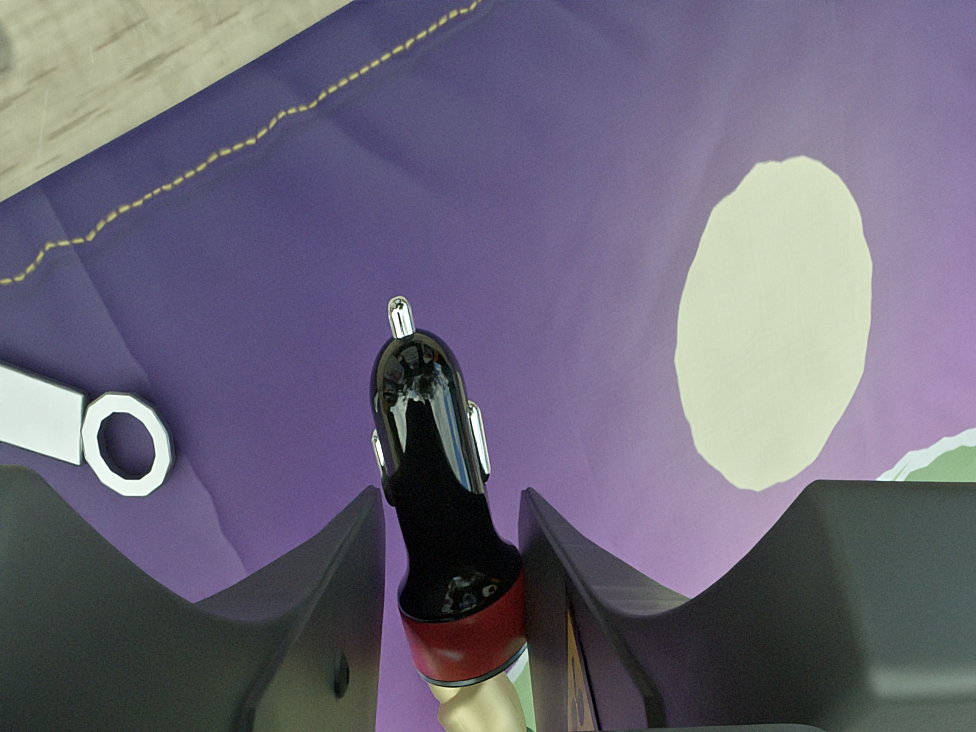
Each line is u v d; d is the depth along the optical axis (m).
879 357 0.212
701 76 0.167
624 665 0.068
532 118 0.157
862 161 0.188
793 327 0.199
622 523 0.200
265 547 0.168
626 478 0.196
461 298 0.165
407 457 0.119
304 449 0.164
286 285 0.151
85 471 0.150
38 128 0.130
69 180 0.133
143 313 0.144
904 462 0.231
